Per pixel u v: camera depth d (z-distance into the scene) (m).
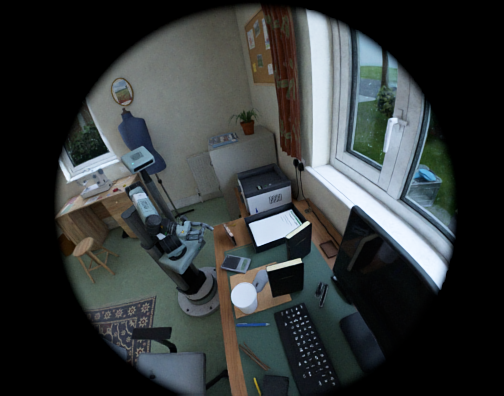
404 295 0.355
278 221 1.098
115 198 1.930
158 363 0.809
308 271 0.818
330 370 0.496
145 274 1.870
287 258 0.827
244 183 1.482
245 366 0.566
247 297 0.671
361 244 0.487
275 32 0.726
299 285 0.719
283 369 0.541
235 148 1.591
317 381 0.482
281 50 0.776
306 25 0.665
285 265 0.624
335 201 0.946
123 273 1.922
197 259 1.928
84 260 2.189
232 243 1.033
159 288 1.708
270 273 0.624
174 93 1.901
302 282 0.708
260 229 1.069
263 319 0.688
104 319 1.472
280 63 0.813
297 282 0.700
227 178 1.744
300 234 0.752
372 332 0.490
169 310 1.513
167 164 2.357
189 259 1.174
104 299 1.667
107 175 2.209
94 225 2.321
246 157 1.666
